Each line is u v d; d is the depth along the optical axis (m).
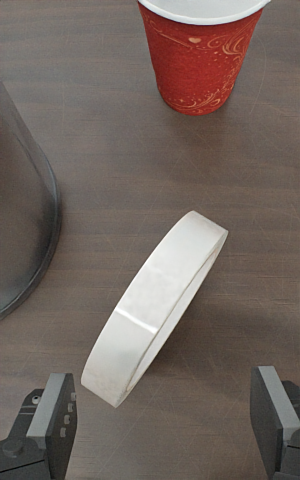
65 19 0.351
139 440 0.272
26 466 0.112
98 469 0.269
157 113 0.326
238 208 0.306
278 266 0.296
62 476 0.137
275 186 0.309
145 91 0.331
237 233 0.302
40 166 0.266
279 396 0.139
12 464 0.113
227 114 0.324
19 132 0.228
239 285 0.293
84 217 0.309
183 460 0.269
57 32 0.348
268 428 0.135
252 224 0.303
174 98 0.307
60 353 0.287
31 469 0.111
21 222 0.239
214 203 0.308
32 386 0.283
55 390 0.147
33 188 0.247
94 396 0.280
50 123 0.328
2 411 0.280
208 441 0.271
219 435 0.271
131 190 0.312
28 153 0.240
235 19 0.216
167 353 0.285
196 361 0.283
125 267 0.299
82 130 0.325
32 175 0.245
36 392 0.154
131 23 0.347
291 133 0.319
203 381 0.280
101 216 0.309
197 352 0.284
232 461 0.267
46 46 0.345
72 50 0.343
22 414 0.142
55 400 0.142
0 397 0.282
